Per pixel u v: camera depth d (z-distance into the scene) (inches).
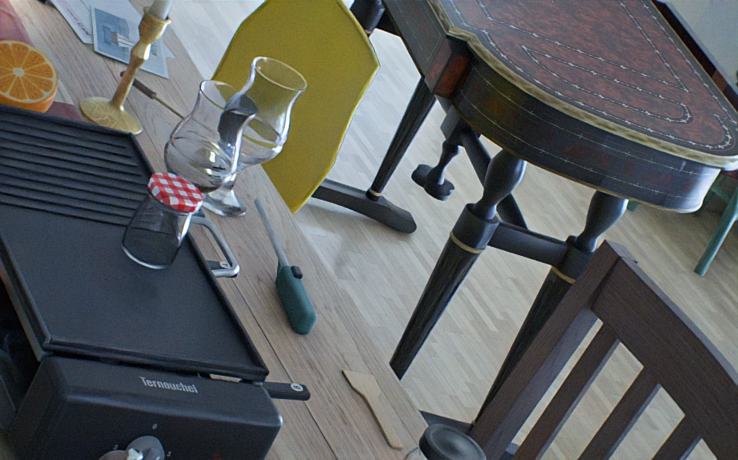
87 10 112.66
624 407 96.46
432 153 201.10
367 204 179.69
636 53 149.98
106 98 103.32
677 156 136.42
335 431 86.82
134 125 102.31
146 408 73.75
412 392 158.15
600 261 98.38
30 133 86.54
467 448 79.03
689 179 139.54
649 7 162.04
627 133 134.46
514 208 147.89
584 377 98.81
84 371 73.34
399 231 182.14
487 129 136.26
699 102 146.84
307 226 174.51
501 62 134.54
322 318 94.87
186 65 112.59
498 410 101.17
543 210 201.67
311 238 172.90
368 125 199.72
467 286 178.88
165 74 110.03
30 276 76.94
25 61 96.32
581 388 98.78
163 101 104.86
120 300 78.45
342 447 85.98
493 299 179.05
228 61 131.54
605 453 96.64
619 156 136.56
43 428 72.55
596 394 172.42
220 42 200.49
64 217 81.97
